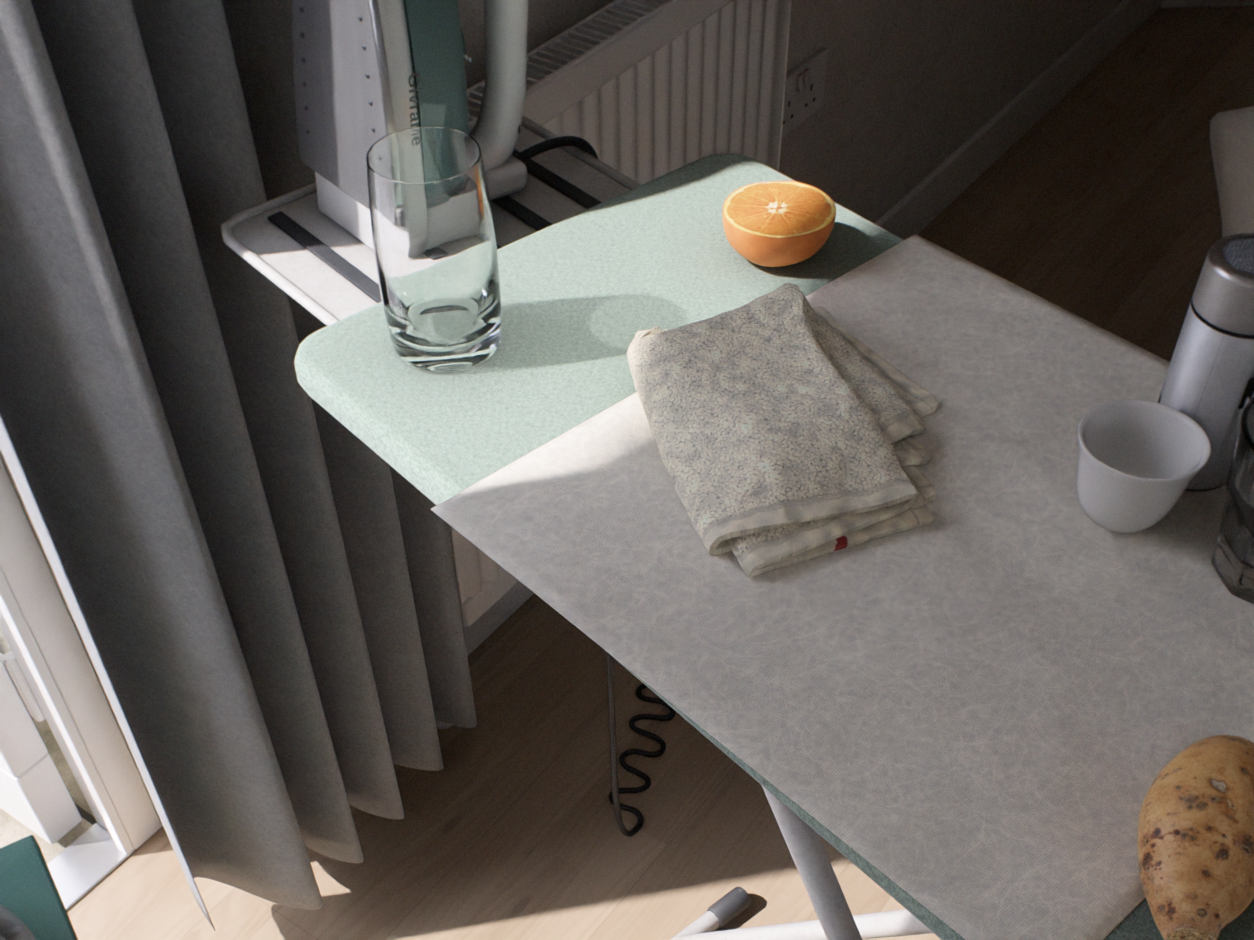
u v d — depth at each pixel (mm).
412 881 1670
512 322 863
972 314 864
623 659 676
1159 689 661
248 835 1467
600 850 1697
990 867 596
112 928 1630
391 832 1717
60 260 958
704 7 1566
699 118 1661
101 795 1607
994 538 731
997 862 597
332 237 985
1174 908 544
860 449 738
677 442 756
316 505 1274
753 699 659
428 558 1515
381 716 1499
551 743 1808
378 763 1557
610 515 745
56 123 880
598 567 718
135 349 1006
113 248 1040
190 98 999
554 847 1701
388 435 794
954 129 2565
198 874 1579
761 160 1835
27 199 927
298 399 1185
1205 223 2623
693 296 880
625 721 1831
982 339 847
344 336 855
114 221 1017
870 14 2095
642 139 1587
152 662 1295
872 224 937
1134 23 3128
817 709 654
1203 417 719
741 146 1772
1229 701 656
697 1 1550
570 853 1695
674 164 1666
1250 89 2971
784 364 777
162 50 980
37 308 1003
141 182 978
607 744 1806
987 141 2689
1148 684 663
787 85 1962
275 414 1205
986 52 2531
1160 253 2556
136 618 1251
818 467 730
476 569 1689
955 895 587
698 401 760
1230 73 3020
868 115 2240
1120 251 2562
